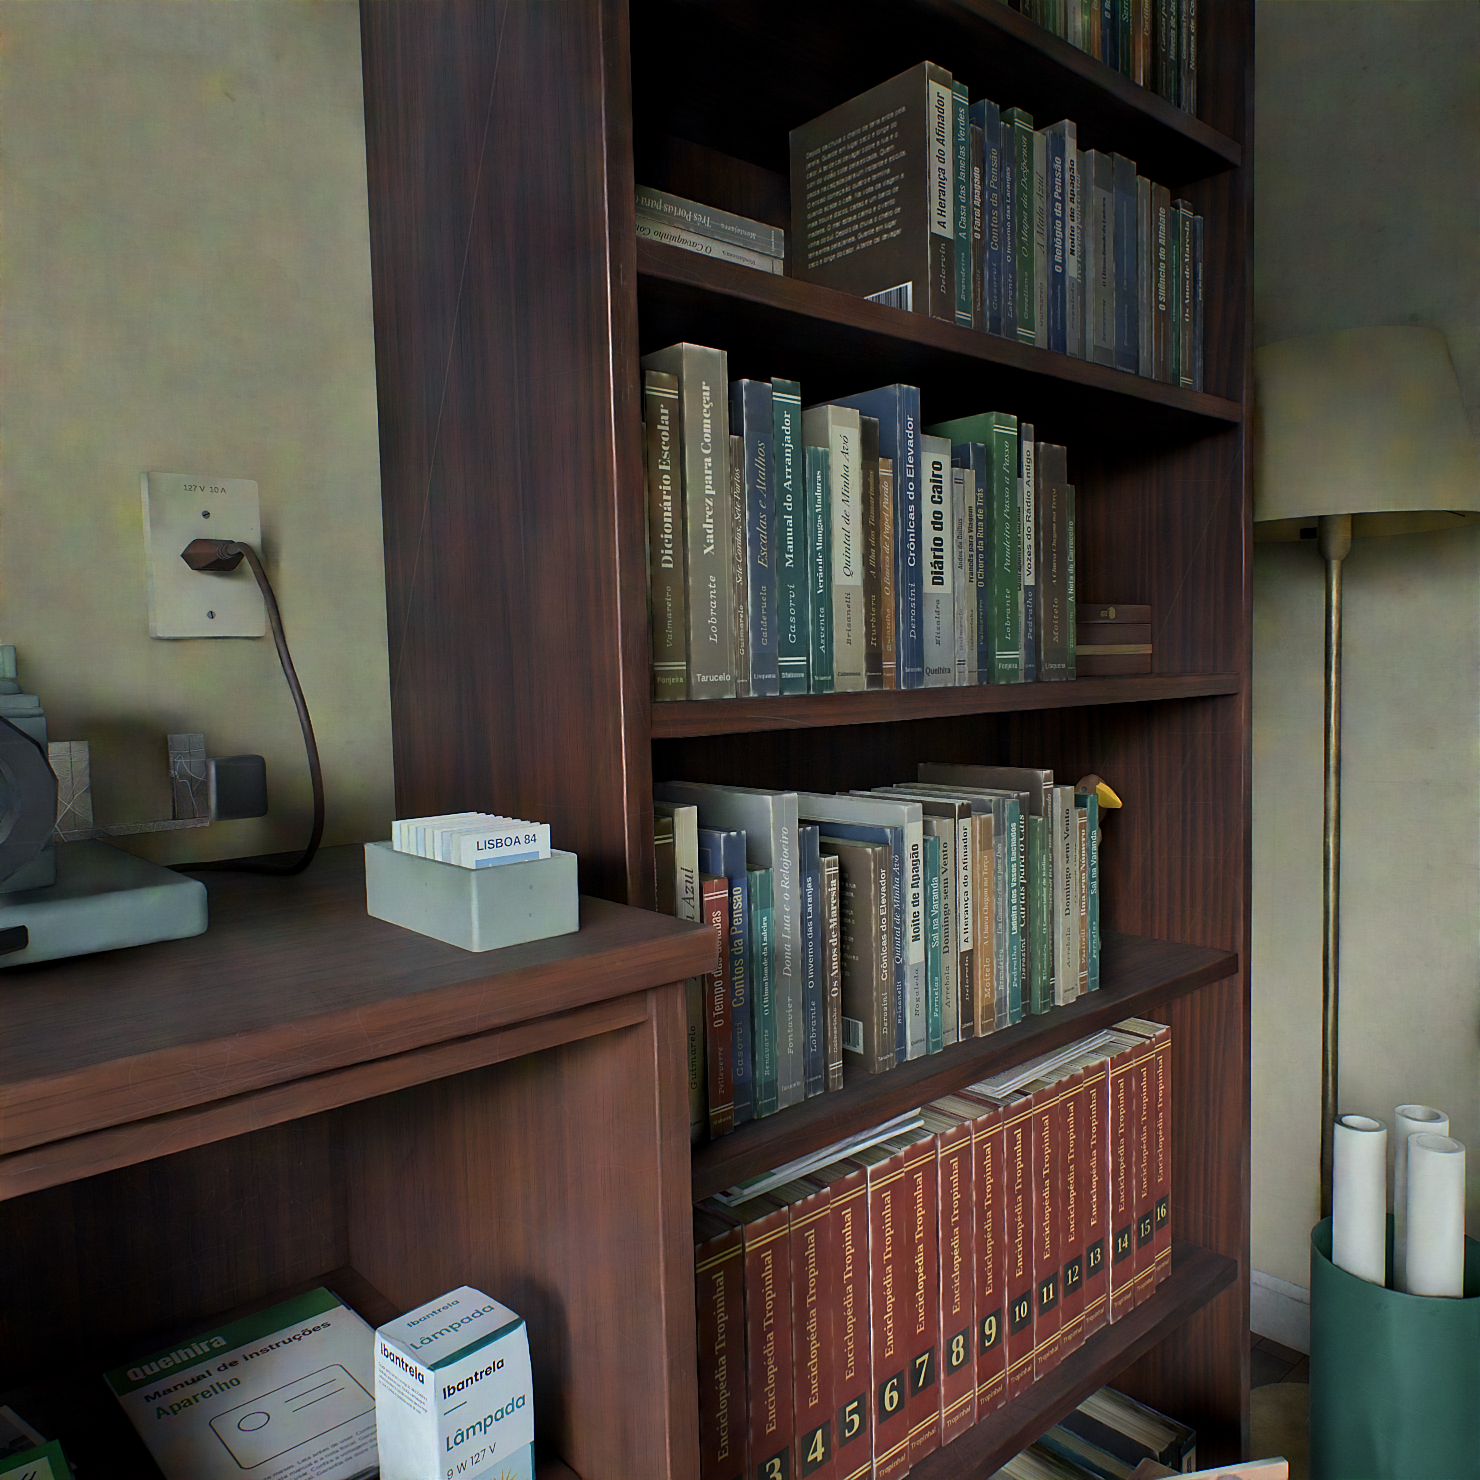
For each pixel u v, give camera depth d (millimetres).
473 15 761
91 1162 417
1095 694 1031
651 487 740
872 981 896
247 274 856
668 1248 592
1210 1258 1260
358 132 908
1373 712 1803
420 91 822
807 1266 850
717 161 1118
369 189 892
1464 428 1476
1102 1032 1175
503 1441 601
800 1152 801
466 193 782
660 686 750
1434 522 1668
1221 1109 1260
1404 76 1716
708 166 1110
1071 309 1037
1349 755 1834
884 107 934
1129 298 1099
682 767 1113
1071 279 1035
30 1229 761
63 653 784
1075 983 1089
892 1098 864
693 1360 605
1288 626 1893
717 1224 816
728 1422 806
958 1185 972
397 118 850
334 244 898
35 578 772
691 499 757
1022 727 1423
